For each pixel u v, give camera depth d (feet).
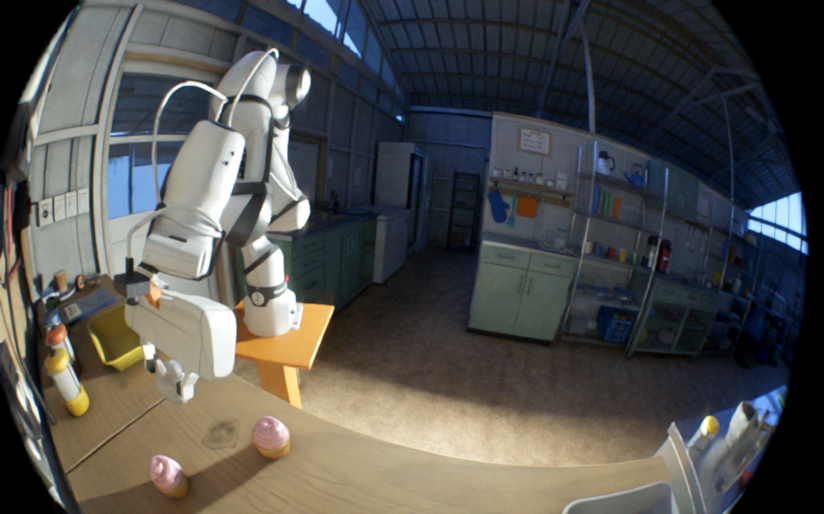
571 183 7.284
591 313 8.049
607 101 11.149
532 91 13.464
